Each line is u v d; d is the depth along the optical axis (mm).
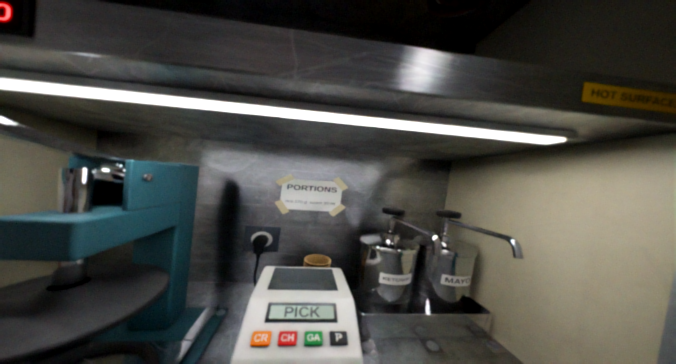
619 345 225
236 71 147
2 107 298
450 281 362
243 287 466
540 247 309
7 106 290
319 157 488
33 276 361
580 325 257
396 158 507
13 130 141
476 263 415
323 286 318
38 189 354
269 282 318
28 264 352
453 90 163
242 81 160
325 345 234
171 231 309
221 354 289
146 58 140
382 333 337
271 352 223
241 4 421
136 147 448
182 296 347
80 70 162
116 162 220
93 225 183
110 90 176
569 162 287
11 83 173
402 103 181
